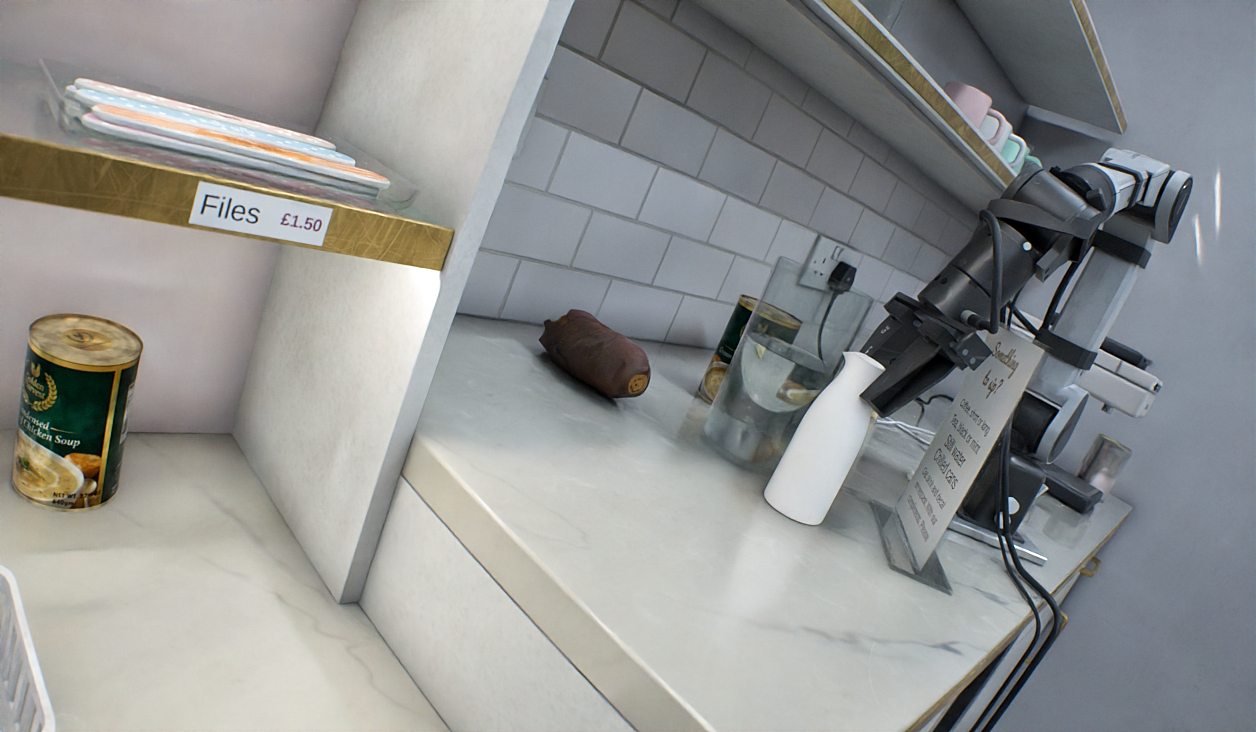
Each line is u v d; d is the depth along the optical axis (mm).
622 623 404
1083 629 1490
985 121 1181
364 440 525
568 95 773
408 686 495
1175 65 1421
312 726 428
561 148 800
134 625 434
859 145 1187
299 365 600
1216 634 1319
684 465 664
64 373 457
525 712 430
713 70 894
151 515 535
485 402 617
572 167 823
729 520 591
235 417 685
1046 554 852
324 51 586
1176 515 1390
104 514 511
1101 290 780
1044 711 1524
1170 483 1403
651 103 854
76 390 464
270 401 634
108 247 540
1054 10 1043
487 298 830
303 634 497
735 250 1094
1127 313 1479
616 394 722
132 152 521
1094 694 1460
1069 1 987
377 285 526
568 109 782
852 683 432
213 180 353
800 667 428
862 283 1414
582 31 746
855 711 405
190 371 634
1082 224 561
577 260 894
